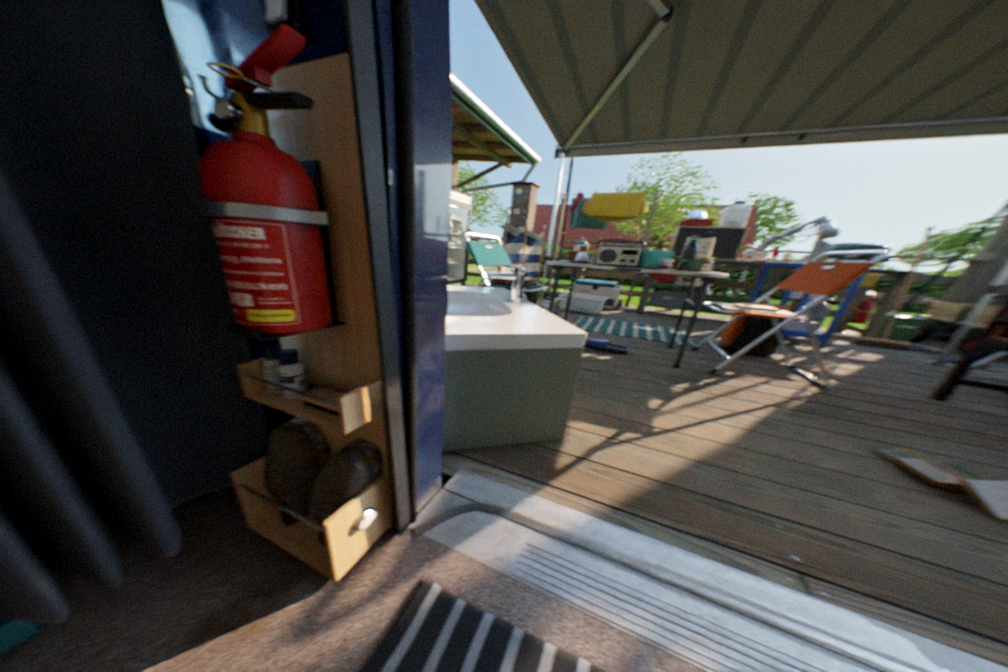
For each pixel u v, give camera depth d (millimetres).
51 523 379
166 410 487
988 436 1175
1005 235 2580
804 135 1989
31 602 353
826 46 1301
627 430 1057
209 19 416
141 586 505
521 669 429
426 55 385
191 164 409
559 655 447
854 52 1319
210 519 630
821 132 1961
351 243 429
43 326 311
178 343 459
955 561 643
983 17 1109
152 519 425
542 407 908
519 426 917
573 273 2218
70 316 337
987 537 709
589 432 1035
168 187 390
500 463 852
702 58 1426
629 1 1174
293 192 354
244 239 344
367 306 456
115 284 404
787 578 585
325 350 531
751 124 1962
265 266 360
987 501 777
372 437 558
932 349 2394
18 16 296
